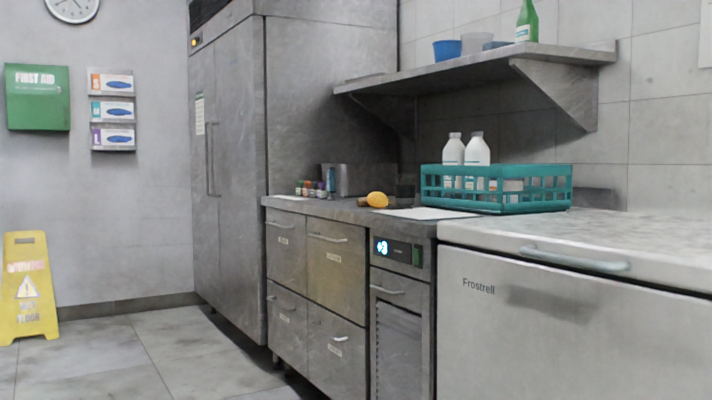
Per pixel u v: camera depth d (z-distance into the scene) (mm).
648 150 1799
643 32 1797
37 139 3550
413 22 2875
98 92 3607
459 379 1475
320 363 2194
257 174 2666
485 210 1754
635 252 1022
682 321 952
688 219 1520
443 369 1533
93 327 3557
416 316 1641
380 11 2919
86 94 3663
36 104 3413
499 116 2371
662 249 1037
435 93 2743
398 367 1736
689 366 945
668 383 978
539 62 1839
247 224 2801
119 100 3753
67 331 3478
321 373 2190
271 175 2699
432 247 1555
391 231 1688
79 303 3723
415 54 2872
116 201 3789
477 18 2462
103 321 3687
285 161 2728
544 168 1771
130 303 3870
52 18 3546
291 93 2720
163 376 2751
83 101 3657
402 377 1718
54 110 3460
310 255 2232
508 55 1754
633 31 1827
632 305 1032
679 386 961
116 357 3018
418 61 2852
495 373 1356
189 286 4053
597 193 1929
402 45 2970
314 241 2194
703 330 922
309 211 2195
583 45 1995
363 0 2870
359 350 1915
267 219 2638
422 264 1581
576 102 1931
